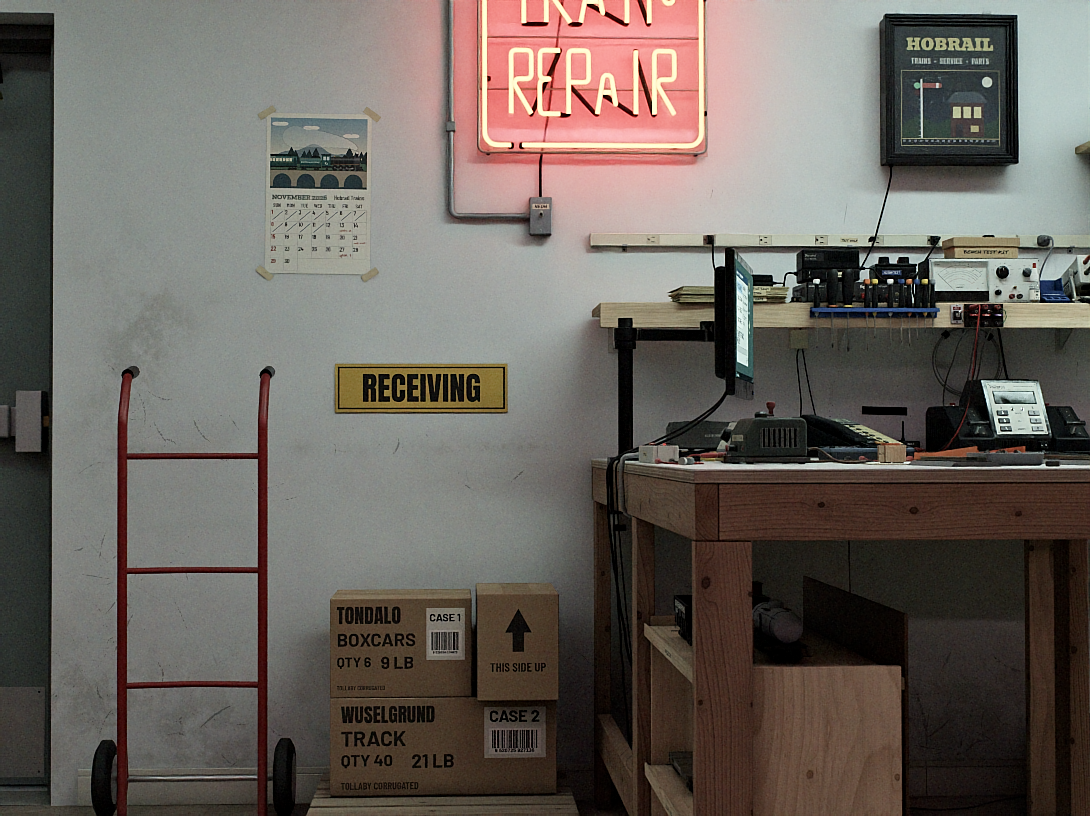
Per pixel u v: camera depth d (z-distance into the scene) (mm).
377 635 4519
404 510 4879
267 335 4872
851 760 2852
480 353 4899
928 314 4649
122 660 4570
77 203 4856
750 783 2803
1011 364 4970
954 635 4944
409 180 4902
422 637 4524
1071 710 3417
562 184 4922
